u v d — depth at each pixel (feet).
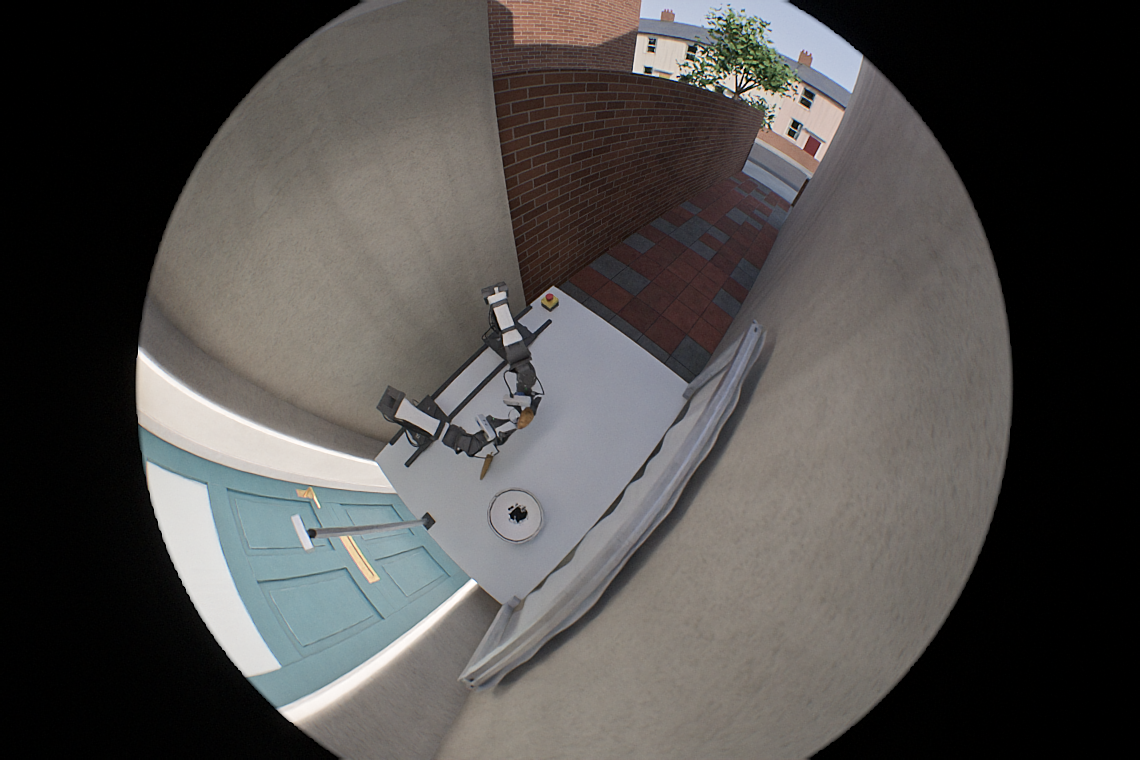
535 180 4.278
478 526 3.237
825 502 0.651
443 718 0.758
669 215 10.077
